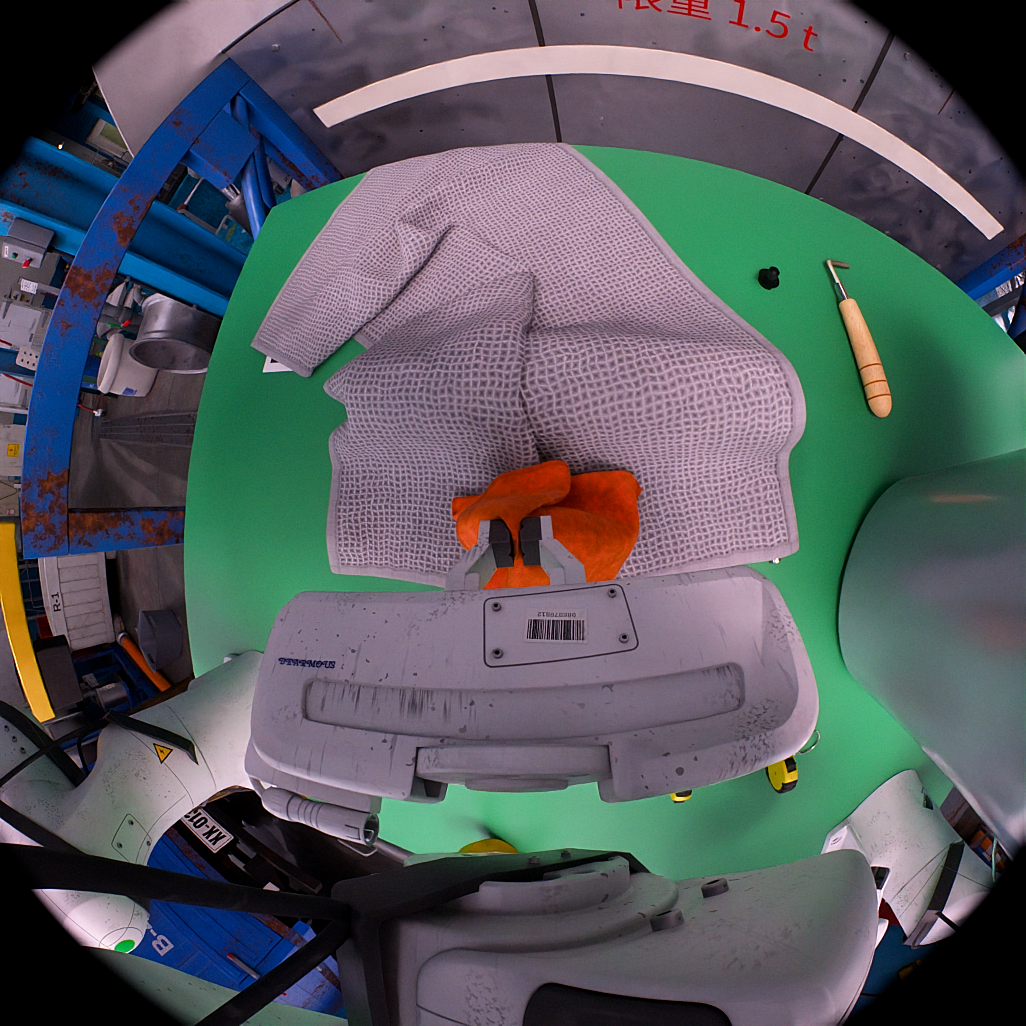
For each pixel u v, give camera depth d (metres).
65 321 0.150
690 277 0.223
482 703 0.093
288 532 0.317
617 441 0.211
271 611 0.327
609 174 0.240
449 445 0.240
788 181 0.348
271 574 0.325
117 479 1.715
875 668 0.145
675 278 0.227
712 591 0.108
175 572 1.442
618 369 0.179
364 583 0.297
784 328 0.214
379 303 0.273
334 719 0.090
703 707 0.082
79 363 0.194
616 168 0.237
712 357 0.169
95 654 1.551
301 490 0.312
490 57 0.245
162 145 0.140
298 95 0.262
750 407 0.167
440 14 0.148
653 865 0.240
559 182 0.248
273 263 0.330
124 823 0.077
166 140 0.140
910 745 0.170
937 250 0.231
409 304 0.280
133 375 1.330
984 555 0.065
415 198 0.267
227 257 0.772
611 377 0.181
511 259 0.249
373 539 0.283
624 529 0.220
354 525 0.272
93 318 0.193
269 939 0.405
